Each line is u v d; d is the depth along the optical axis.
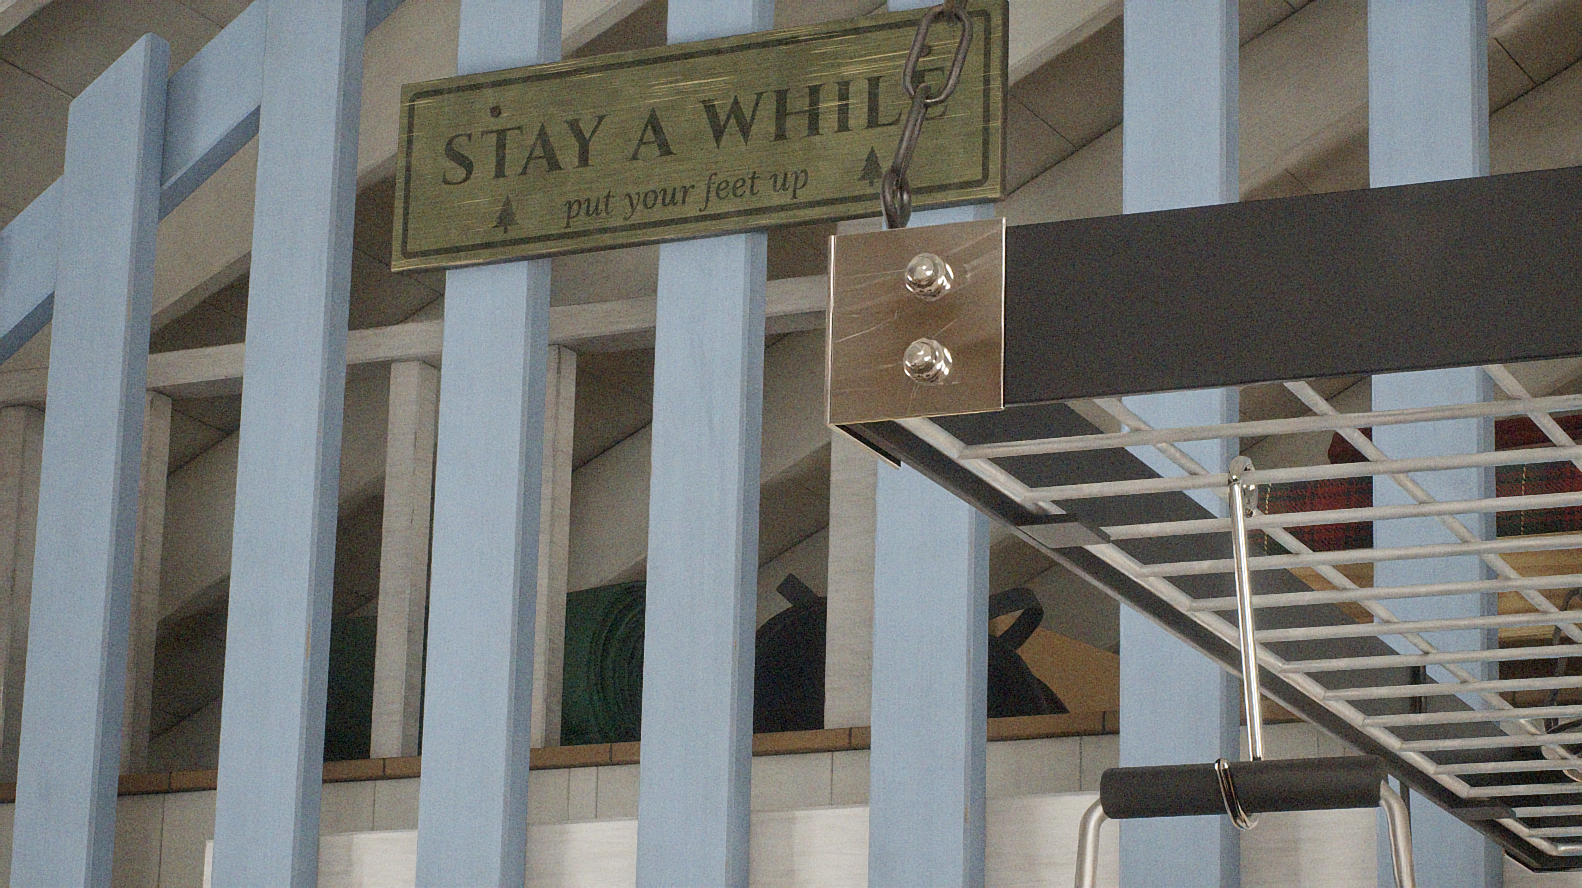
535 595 3.466
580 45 4.759
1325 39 5.736
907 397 1.096
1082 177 5.852
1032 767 4.099
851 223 4.349
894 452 1.138
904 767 3.238
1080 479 1.277
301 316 3.607
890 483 3.306
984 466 1.171
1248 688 1.167
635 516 6.043
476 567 3.462
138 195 3.725
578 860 3.393
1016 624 4.710
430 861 3.410
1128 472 1.321
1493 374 1.073
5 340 3.813
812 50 3.419
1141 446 3.215
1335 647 1.530
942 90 1.134
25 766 3.620
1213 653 1.390
